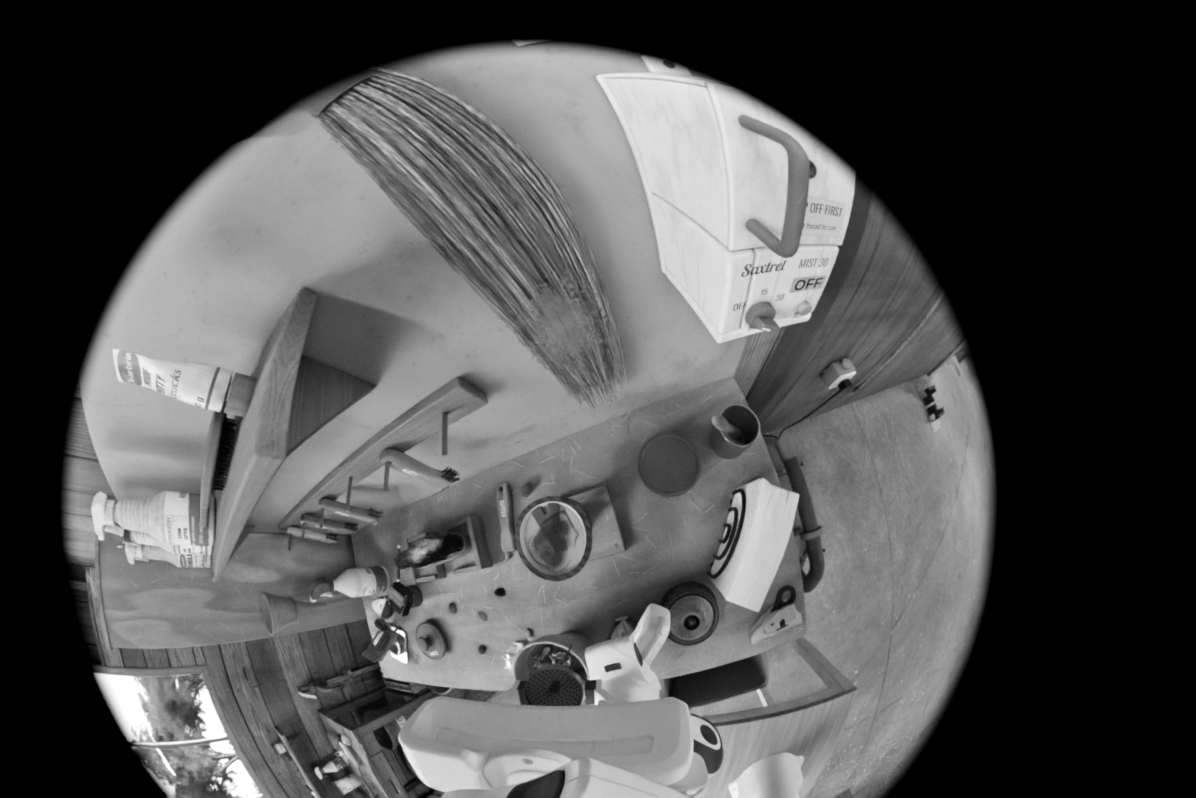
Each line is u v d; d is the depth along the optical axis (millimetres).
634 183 105
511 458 628
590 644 509
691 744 107
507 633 608
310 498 471
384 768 1028
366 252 128
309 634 1415
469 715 170
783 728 283
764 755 284
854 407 783
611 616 514
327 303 155
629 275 205
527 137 68
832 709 231
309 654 1351
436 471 474
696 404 470
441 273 172
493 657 619
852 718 524
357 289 156
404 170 65
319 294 143
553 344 247
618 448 534
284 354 117
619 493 528
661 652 463
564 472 579
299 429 182
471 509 673
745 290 114
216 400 106
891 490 650
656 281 213
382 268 148
